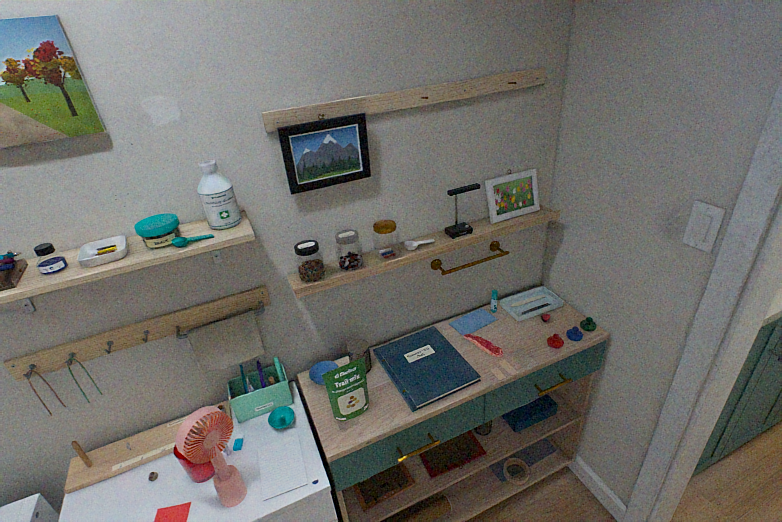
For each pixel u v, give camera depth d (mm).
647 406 1312
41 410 1045
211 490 1022
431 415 1150
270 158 1007
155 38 819
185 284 1056
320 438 1100
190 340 1048
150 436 1149
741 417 1524
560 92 1271
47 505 1064
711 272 1002
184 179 950
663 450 1281
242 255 1084
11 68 738
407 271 1330
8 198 834
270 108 959
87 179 874
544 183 1407
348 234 1121
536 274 1594
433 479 1409
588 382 1486
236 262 1085
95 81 810
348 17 943
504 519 1615
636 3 1004
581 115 1238
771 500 1597
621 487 1526
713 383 1099
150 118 873
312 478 1028
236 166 983
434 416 1168
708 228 987
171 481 1051
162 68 844
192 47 849
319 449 1394
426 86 1078
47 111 784
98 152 862
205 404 1237
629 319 1283
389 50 1011
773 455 1745
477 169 1269
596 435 1573
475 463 1445
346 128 1025
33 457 1090
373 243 1177
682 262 1077
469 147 1224
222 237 908
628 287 1254
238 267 1094
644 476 1384
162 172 925
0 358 955
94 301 985
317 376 1275
